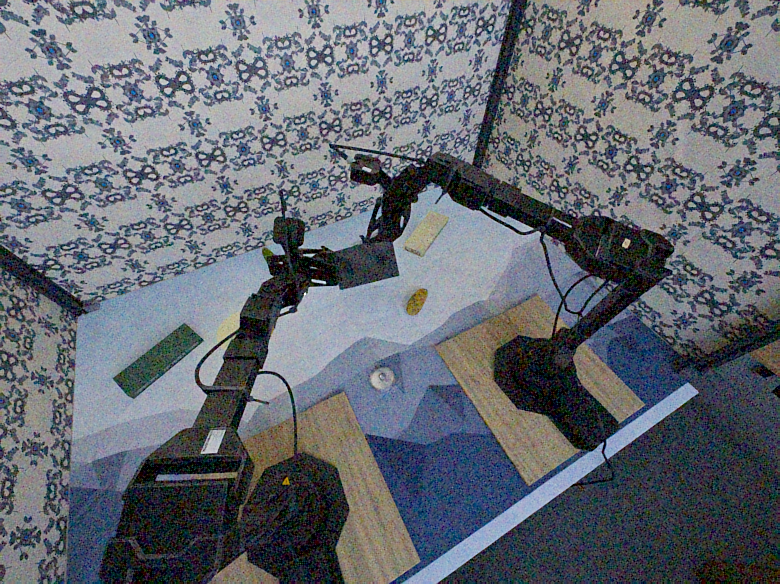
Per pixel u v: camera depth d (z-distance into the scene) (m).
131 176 0.746
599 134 0.814
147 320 0.912
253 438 0.720
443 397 0.783
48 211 0.721
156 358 0.817
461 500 0.659
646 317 0.889
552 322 0.893
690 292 0.767
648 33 0.654
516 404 0.754
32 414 0.661
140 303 0.946
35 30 0.528
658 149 0.714
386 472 0.689
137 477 0.291
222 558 0.257
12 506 0.555
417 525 0.635
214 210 0.902
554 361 0.651
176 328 0.896
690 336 0.805
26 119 0.598
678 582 1.185
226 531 0.268
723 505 1.322
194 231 0.921
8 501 0.552
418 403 0.774
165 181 0.788
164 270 0.969
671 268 0.784
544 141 0.962
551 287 0.976
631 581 1.187
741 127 0.588
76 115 0.626
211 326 0.900
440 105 0.992
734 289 0.689
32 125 0.608
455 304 0.941
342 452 0.703
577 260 0.459
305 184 0.976
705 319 0.761
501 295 0.959
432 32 0.821
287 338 0.877
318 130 0.872
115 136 0.678
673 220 0.741
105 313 0.926
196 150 0.769
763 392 1.293
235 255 1.051
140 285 0.969
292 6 0.656
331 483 0.661
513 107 1.014
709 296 0.736
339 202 1.089
